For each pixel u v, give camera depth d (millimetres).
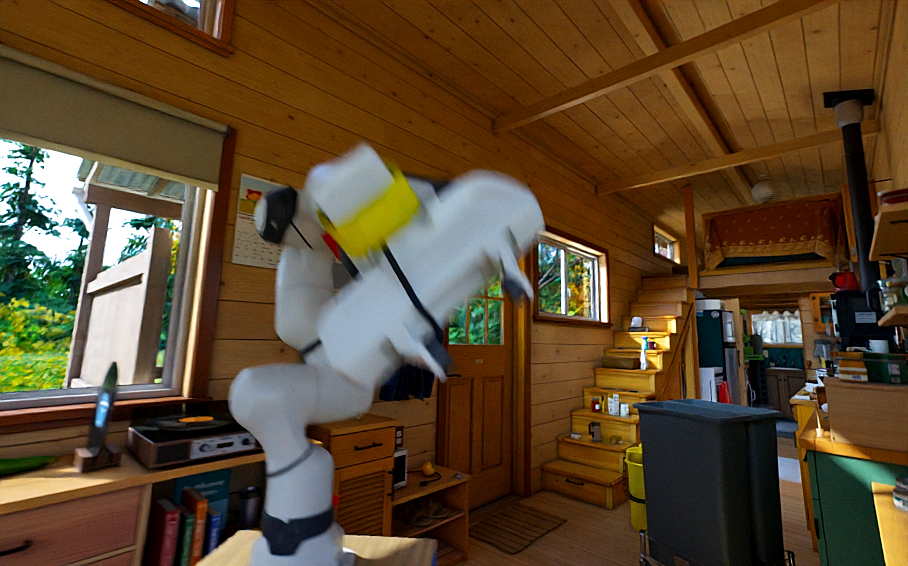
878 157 3630
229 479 1665
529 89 3257
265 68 2059
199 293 1764
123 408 1520
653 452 2217
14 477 1212
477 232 327
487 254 322
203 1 1978
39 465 1277
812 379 3869
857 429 1365
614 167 4616
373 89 2547
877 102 3159
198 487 1583
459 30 2653
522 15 2644
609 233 5006
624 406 3726
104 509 1172
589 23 2800
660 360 4224
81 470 1247
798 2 2124
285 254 849
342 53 2403
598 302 4809
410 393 2521
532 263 3691
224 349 1816
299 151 2155
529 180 3776
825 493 1399
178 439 1309
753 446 2062
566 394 3931
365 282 350
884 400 1335
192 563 1336
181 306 1810
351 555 849
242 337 1874
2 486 1144
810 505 2604
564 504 3183
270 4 2108
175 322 1798
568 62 3080
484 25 2656
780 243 4634
